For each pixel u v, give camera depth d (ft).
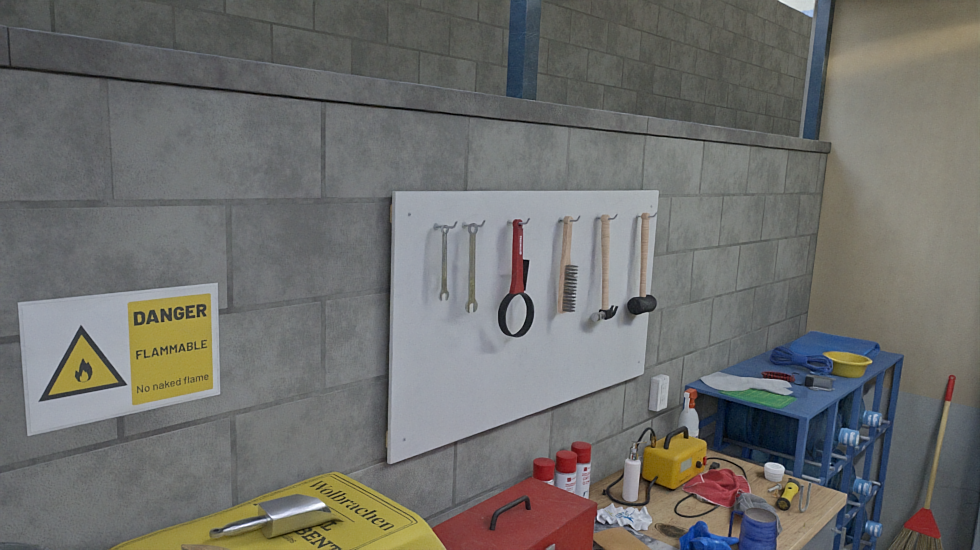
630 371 7.814
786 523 7.098
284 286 4.615
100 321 3.819
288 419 4.791
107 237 3.789
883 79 10.944
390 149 5.075
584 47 14.719
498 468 6.531
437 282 5.471
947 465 10.883
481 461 6.339
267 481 4.743
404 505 5.715
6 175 3.416
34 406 3.648
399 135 5.115
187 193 4.064
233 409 4.480
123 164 3.792
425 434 5.625
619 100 15.919
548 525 5.604
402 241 5.154
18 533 3.689
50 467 3.754
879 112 11.026
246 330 4.463
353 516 4.281
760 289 10.396
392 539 4.078
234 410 4.490
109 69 3.636
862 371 9.698
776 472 7.999
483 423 6.123
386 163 5.068
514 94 6.305
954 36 10.280
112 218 3.793
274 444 4.739
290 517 3.970
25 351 3.581
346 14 10.479
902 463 11.301
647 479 7.831
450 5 11.908
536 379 6.582
